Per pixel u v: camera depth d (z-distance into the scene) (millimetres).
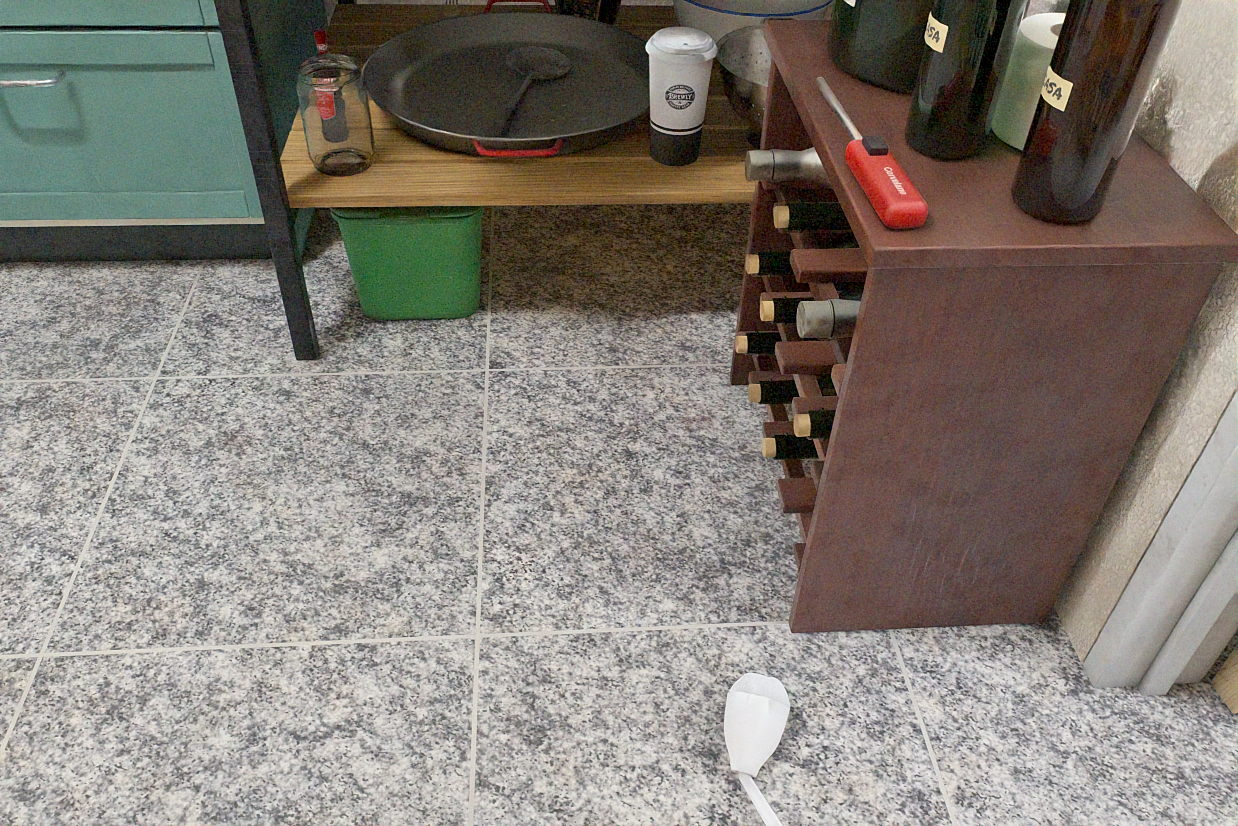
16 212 1518
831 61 1066
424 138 1442
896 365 893
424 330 1543
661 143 1417
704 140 1498
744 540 1248
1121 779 1026
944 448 967
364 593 1170
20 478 1287
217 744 1023
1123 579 1042
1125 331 888
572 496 1294
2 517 1238
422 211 1418
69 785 986
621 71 1663
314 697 1067
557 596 1175
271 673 1087
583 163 1434
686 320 1583
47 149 1464
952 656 1131
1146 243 815
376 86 1543
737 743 1000
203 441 1348
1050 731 1064
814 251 1095
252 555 1206
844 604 1116
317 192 1351
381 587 1177
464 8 1856
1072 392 931
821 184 1174
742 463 1349
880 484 993
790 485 1181
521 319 1571
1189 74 916
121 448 1333
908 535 1047
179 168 1498
